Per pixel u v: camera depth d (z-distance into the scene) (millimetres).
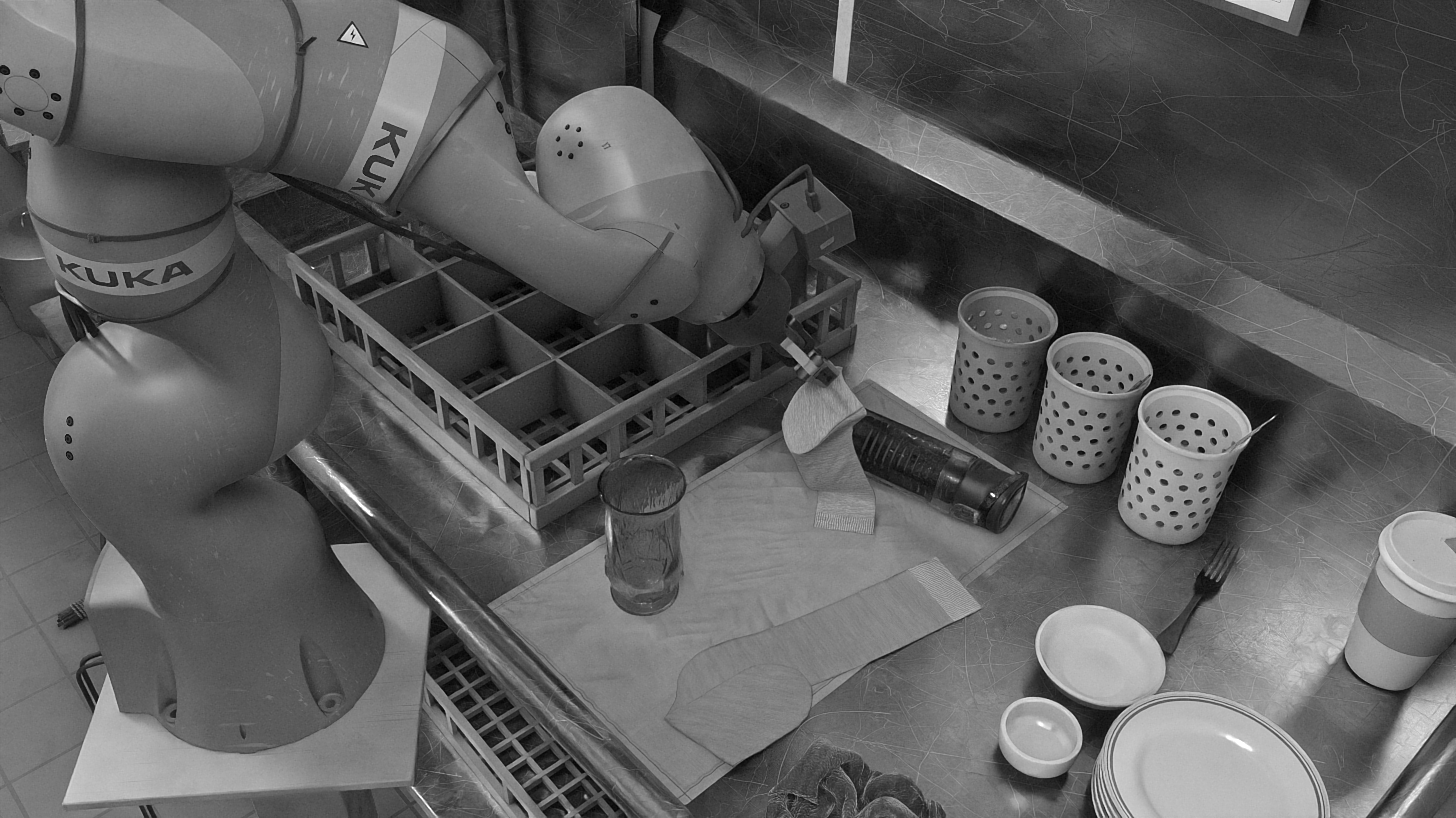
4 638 2262
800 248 1044
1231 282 1286
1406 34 1068
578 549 1299
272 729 1241
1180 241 1322
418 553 1187
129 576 1220
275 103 778
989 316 1469
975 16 1396
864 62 1552
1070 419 1457
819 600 1254
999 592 1271
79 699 2166
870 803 1041
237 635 1186
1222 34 1190
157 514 1070
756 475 1392
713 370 1399
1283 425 1288
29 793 2024
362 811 1535
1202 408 1323
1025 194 1431
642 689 1164
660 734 1127
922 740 1131
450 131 832
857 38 1543
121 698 1266
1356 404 1217
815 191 1024
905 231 1581
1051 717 1132
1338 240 1191
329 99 795
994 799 1087
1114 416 1330
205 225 907
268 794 1221
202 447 1045
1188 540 1327
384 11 824
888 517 1348
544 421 1437
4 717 2134
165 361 1028
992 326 1479
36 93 714
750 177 1767
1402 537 1132
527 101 2085
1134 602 1266
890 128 1545
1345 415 1230
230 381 1033
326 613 1249
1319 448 1268
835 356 1565
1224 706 1100
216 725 1232
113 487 1039
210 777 1225
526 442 1399
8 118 737
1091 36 1297
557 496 1315
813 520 1341
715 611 1239
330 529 1846
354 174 839
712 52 1727
